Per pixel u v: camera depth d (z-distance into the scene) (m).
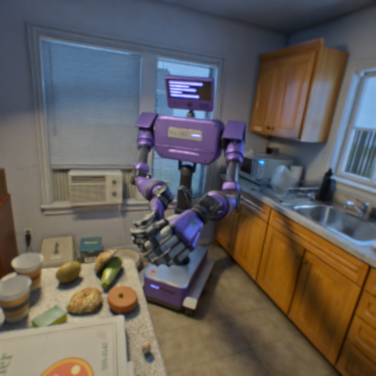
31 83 2.026
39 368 0.593
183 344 1.764
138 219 2.728
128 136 2.447
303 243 1.780
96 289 0.876
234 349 1.761
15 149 2.129
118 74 2.246
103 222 2.602
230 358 1.693
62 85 2.126
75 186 2.270
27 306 0.775
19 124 2.084
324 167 2.280
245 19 2.391
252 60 2.616
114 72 2.228
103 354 0.640
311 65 2.011
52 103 2.139
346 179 2.169
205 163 1.847
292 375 1.619
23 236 2.370
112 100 2.298
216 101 2.605
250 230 2.377
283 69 2.301
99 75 2.195
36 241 2.425
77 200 2.316
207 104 1.751
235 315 2.063
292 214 1.843
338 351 1.545
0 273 1.891
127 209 2.630
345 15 2.079
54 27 1.948
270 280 2.124
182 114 2.555
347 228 1.933
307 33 2.438
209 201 1.075
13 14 1.861
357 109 2.078
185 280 2.001
